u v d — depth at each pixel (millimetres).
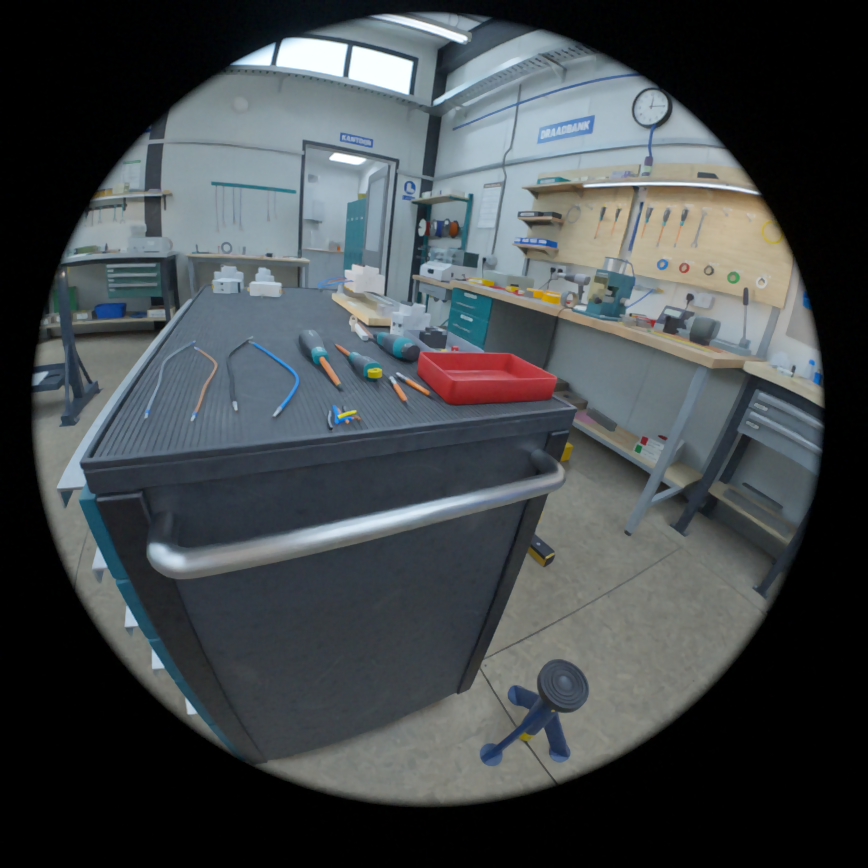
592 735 783
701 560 1448
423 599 516
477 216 3521
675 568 1394
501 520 515
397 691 633
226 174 3259
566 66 2254
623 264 2176
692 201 1678
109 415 293
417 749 739
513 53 2715
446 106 3520
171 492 276
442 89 3761
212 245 3498
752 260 1459
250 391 390
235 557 257
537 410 454
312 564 383
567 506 1730
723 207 1534
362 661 524
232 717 440
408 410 402
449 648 638
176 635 331
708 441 1804
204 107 2848
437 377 452
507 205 3104
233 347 526
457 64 3393
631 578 1337
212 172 3190
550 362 2835
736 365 1294
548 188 2480
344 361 533
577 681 671
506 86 2886
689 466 1848
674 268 1837
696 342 1439
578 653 1020
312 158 6080
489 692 892
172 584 305
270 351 533
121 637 816
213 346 519
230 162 3224
